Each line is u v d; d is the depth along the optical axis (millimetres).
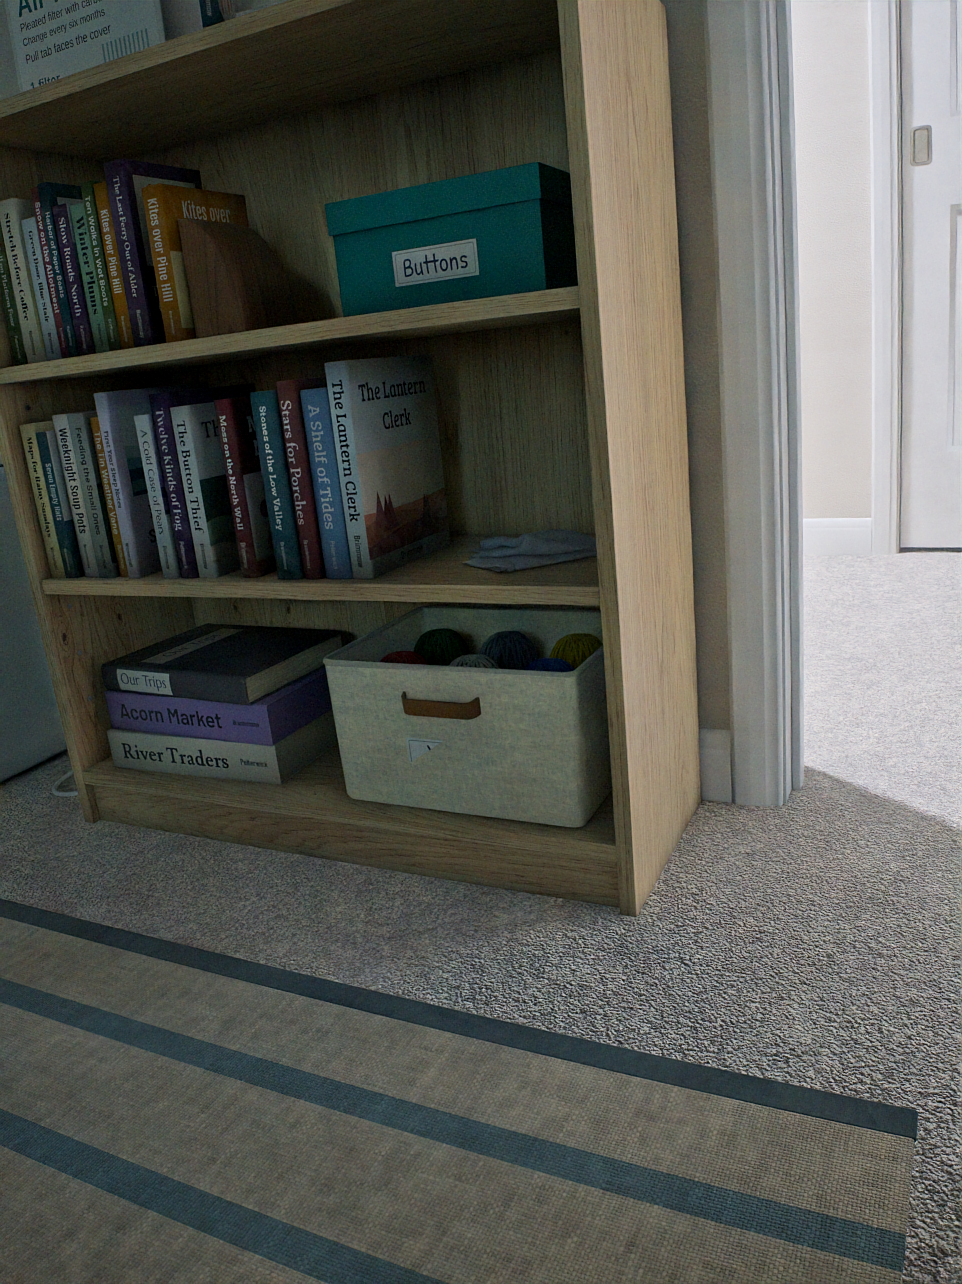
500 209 856
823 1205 607
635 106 867
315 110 1132
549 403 1114
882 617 1853
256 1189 666
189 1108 750
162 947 977
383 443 1016
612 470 840
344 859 1125
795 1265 568
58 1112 756
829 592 2067
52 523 1183
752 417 1033
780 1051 755
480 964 909
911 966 838
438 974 900
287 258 1207
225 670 1168
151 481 1094
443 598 952
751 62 934
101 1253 622
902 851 1025
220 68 946
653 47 913
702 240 1015
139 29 1011
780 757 1138
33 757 1496
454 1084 750
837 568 2266
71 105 1005
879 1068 725
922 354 2209
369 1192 655
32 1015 884
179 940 997
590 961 897
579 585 889
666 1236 598
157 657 1257
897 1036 756
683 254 1028
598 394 820
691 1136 675
